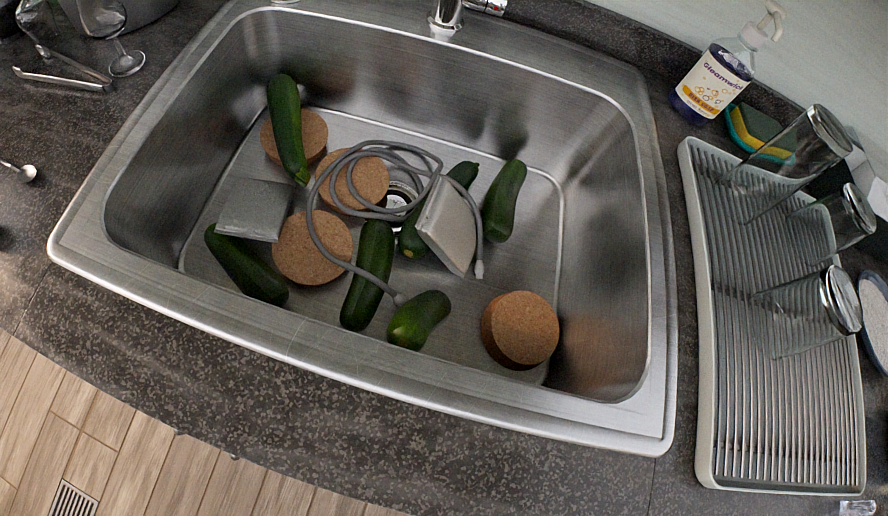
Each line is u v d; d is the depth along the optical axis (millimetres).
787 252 335
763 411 254
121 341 288
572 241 496
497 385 279
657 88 454
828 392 253
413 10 492
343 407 273
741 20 357
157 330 294
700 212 334
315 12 483
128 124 387
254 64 553
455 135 584
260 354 289
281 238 493
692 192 353
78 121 396
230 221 467
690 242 342
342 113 621
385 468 253
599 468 248
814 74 347
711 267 312
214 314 299
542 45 471
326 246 490
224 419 266
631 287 343
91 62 444
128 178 373
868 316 280
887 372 236
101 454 970
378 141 577
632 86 446
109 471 950
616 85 444
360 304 440
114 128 390
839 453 209
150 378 276
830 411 233
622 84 446
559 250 520
